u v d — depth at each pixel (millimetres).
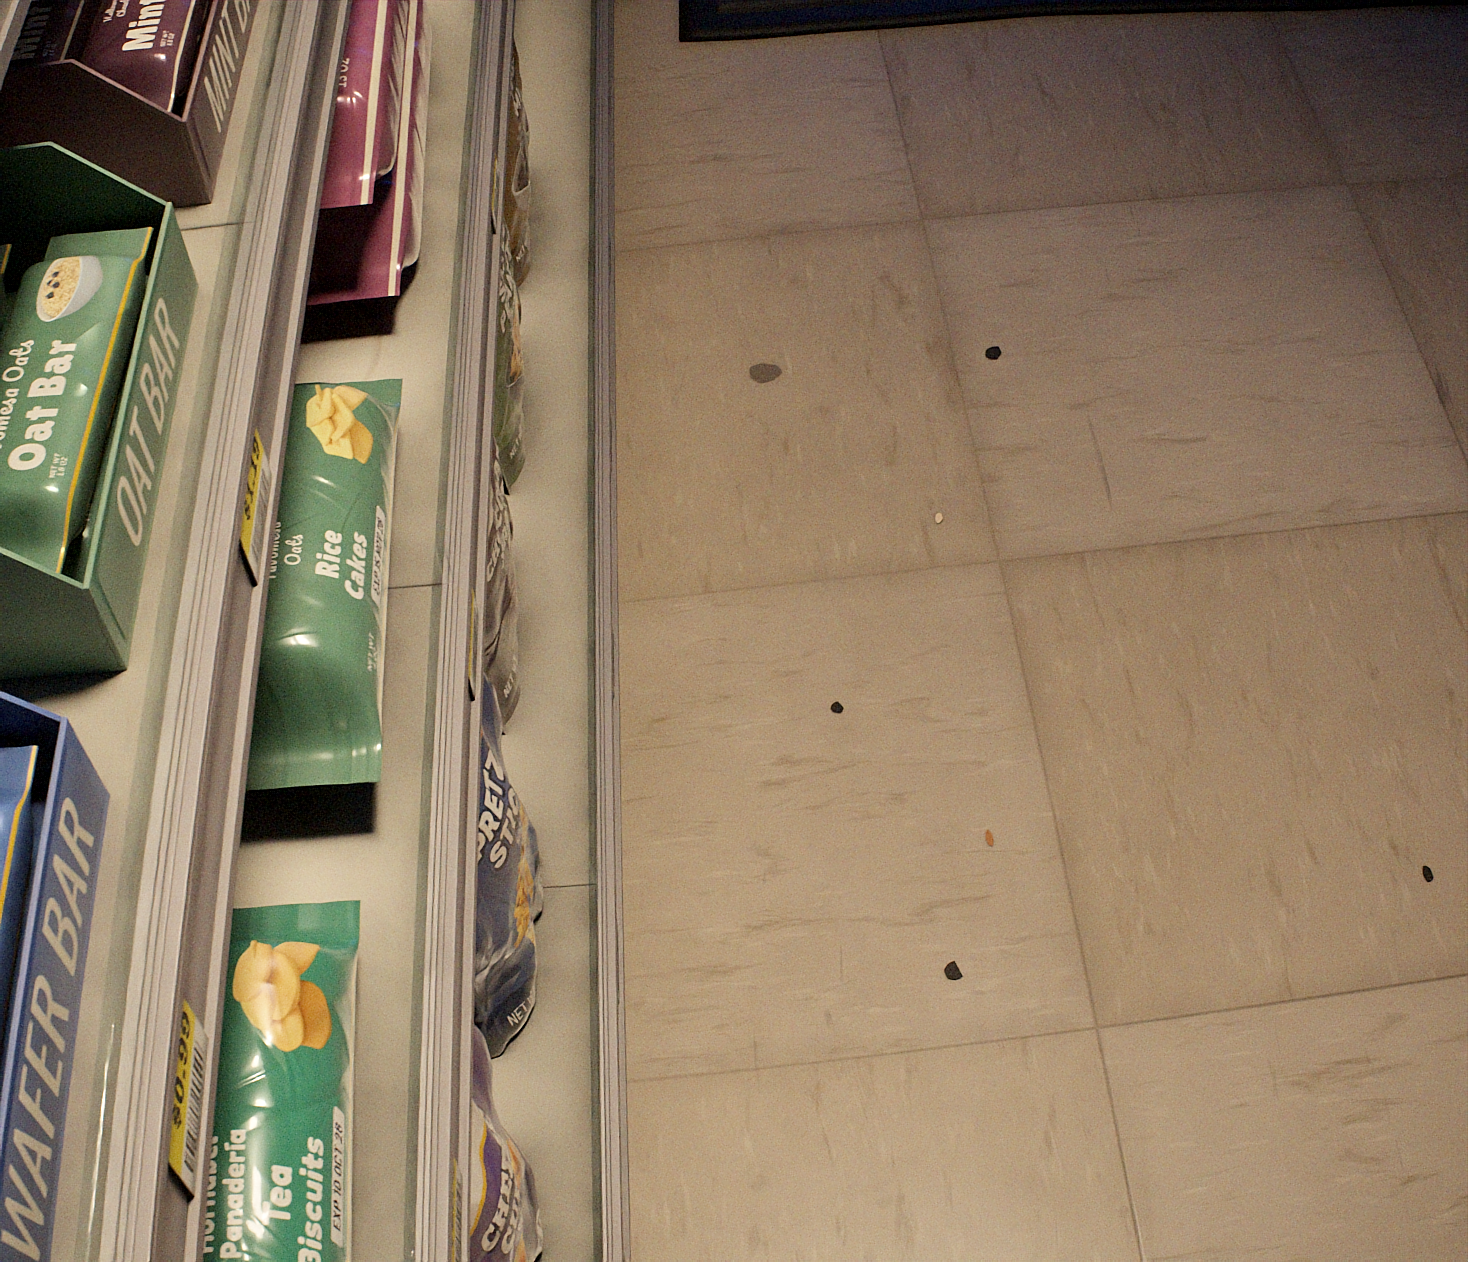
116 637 515
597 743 1014
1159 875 1073
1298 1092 992
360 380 843
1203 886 1067
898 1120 998
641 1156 995
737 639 1184
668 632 1190
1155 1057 1009
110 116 604
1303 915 1052
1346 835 1079
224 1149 570
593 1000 915
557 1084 891
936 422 1277
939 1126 995
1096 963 1044
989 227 1384
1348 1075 995
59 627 507
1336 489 1226
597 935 949
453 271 880
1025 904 1068
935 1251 956
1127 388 1286
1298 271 1343
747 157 1444
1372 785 1097
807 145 1448
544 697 1018
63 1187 435
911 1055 1019
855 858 1091
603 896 945
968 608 1187
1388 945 1038
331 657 685
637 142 1462
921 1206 970
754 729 1145
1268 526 1211
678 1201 979
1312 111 1446
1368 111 1444
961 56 1503
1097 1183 971
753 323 1340
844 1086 1011
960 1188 974
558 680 1024
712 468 1265
